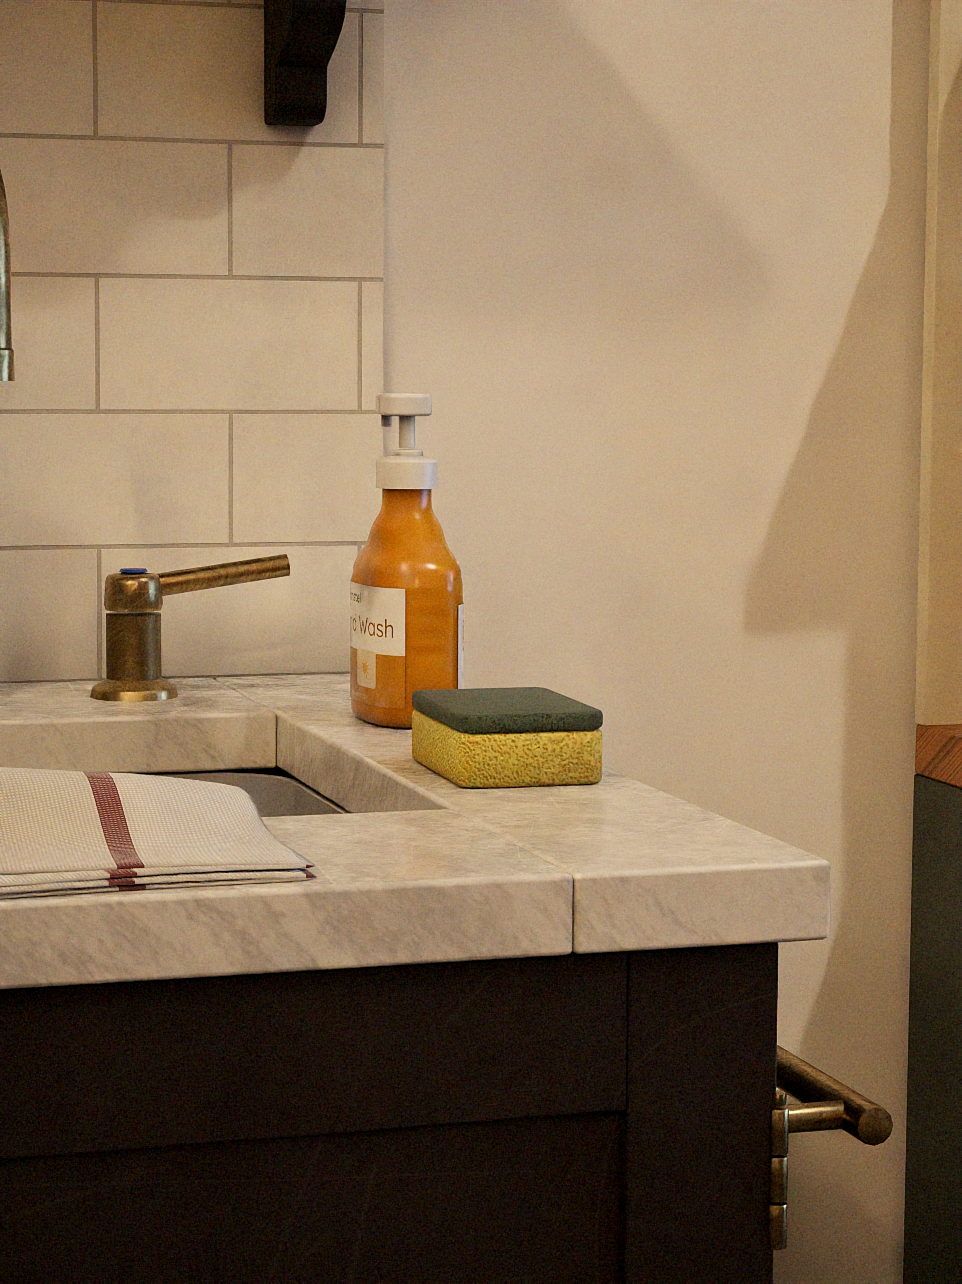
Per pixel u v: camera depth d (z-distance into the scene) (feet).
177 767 4.626
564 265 5.330
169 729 4.616
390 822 3.550
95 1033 3.119
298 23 4.888
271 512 5.175
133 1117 3.142
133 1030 3.132
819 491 5.536
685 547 5.462
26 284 5.000
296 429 5.174
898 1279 5.762
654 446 5.422
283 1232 3.236
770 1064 3.373
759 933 3.280
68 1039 3.111
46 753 4.558
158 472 5.104
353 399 5.201
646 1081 3.326
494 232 5.282
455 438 5.299
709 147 5.395
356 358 5.195
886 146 5.507
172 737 4.618
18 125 4.968
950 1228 5.488
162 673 5.143
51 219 5.002
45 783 3.338
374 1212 3.267
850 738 5.609
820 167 5.469
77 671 5.095
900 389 5.567
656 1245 3.351
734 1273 3.386
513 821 3.564
